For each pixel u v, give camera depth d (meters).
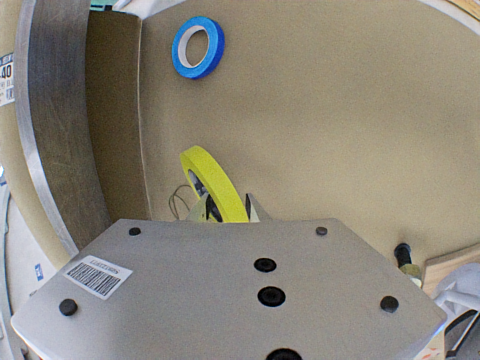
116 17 0.258
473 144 0.095
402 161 0.175
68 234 0.125
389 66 0.144
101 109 0.339
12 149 0.094
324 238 0.075
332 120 0.215
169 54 0.324
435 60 0.099
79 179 0.167
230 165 0.340
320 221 0.093
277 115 0.257
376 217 0.218
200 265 0.059
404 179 0.179
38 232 0.143
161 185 0.509
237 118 0.296
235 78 0.270
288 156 0.271
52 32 0.070
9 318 0.772
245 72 0.257
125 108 0.393
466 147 0.105
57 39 0.081
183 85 0.334
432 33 0.084
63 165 0.130
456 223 0.133
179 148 0.405
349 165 0.222
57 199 0.114
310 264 0.058
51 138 0.106
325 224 0.089
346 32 0.157
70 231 0.129
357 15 0.137
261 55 0.233
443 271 0.143
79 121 0.167
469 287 0.081
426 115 0.136
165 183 0.492
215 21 0.244
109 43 0.281
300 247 0.070
